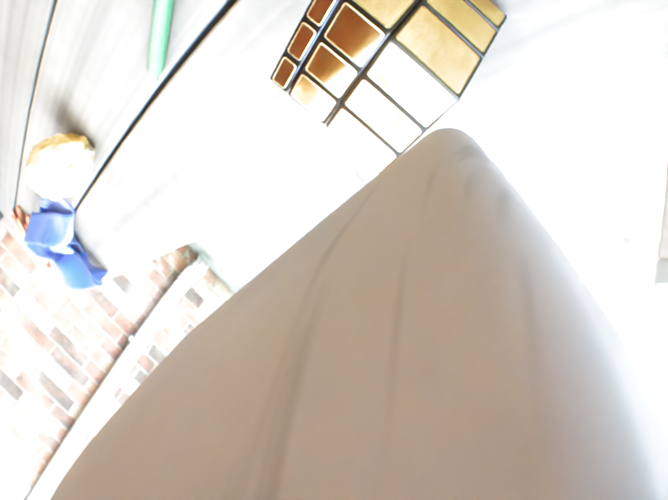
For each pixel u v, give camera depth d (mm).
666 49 153
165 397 52
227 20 270
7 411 2230
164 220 521
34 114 524
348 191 1828
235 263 2793
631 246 1285
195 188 433
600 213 1279
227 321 59
